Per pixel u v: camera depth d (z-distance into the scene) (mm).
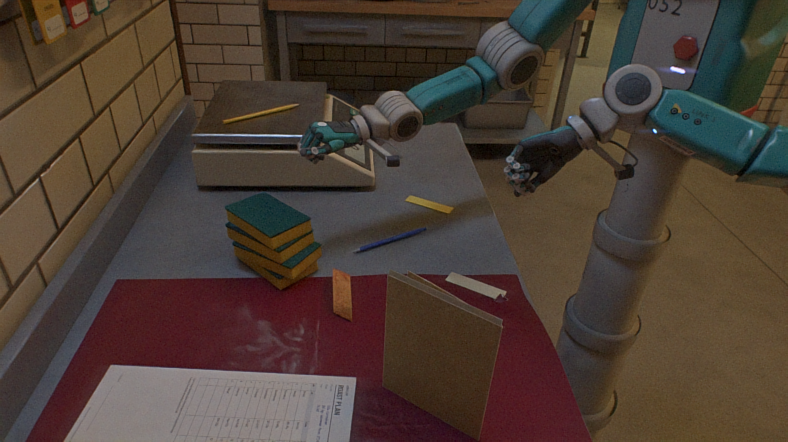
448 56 3272
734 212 2821
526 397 645
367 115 782
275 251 753
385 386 645
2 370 569
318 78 3285
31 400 611
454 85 812
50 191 712
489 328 508
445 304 527
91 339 691
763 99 3592
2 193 613
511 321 755
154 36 1099
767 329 2077
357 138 779
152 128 1085
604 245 891
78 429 579
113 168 904
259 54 2499
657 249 863
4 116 617
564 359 1040
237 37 2450
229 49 2476
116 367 652
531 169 664
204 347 688
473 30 2649
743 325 2090
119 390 624
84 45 806
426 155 1189
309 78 3280
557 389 658
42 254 693
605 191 2948
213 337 703
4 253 616
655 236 866
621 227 870
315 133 748
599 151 626
